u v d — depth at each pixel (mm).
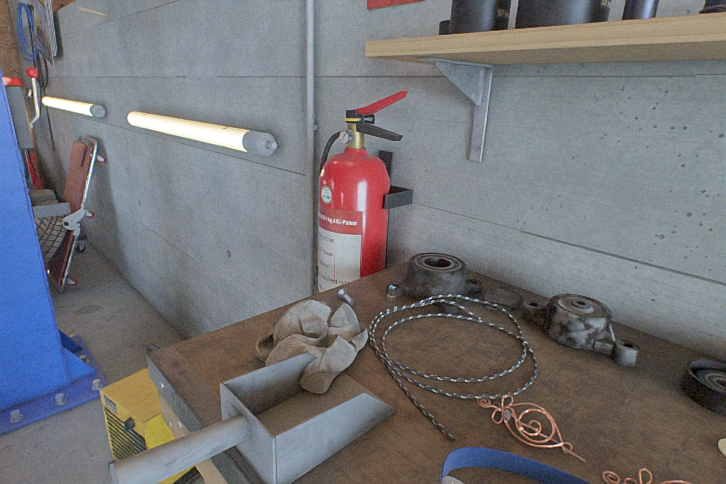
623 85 587
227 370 507
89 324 2280
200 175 1651
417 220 901
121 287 2709
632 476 383
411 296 702
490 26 568
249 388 417
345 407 387
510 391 489
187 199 1794
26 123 1532
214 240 1677
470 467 387
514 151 718
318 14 997
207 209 1667
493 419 442
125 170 2354
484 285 762
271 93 1198
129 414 1251
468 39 522
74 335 2094
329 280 892
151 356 526
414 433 423
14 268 1553
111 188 2644
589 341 561
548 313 598
